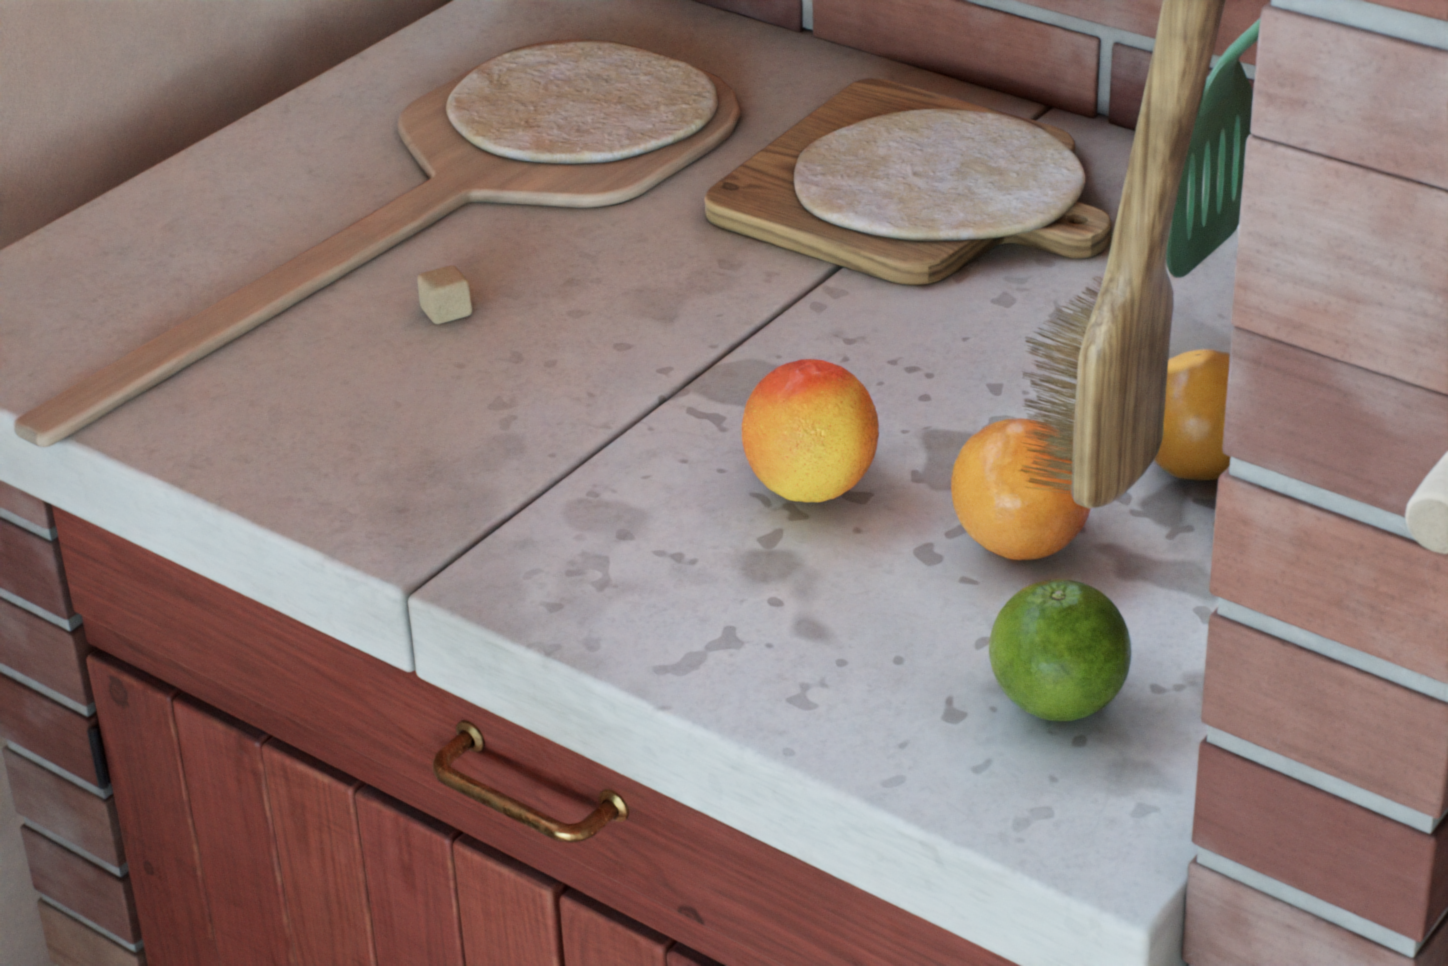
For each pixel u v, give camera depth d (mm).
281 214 1944
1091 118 2023
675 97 2032
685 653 1528
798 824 1460
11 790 2066
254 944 1963
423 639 1587
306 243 1910
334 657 1725
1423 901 1270
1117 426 1305
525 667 1540
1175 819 1406
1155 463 1663
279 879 1901
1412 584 1184
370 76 2114
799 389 1593
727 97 2045
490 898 1750
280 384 1764
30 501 1850
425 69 2121
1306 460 1187
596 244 1897
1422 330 1119
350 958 1891
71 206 2139
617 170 1959
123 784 1966
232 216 1943
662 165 1963
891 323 1802
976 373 1750
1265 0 1886
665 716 1487
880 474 1662
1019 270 1851
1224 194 1389
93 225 1938
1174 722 1467
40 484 1760
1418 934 1281
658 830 1606
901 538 1609
